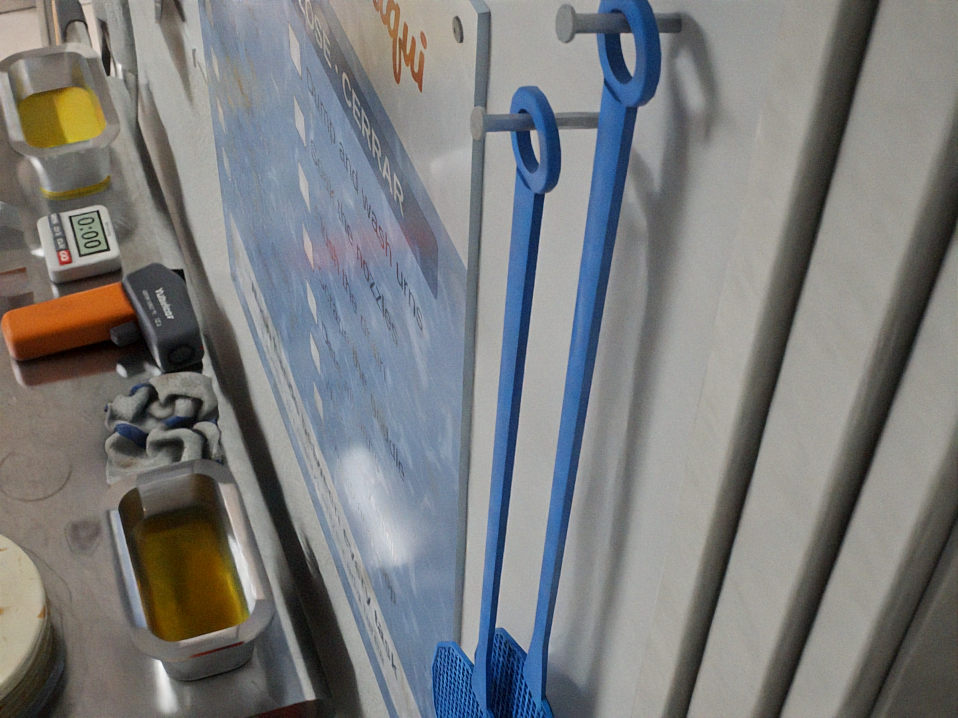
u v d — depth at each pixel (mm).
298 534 1252
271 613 1096
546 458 524
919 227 246
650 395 415
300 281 919
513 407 464
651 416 418
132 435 1272
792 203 275
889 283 258
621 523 464
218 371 1353
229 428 1301
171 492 1191
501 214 507
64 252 1412
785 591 327
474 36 477
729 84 327
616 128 355
